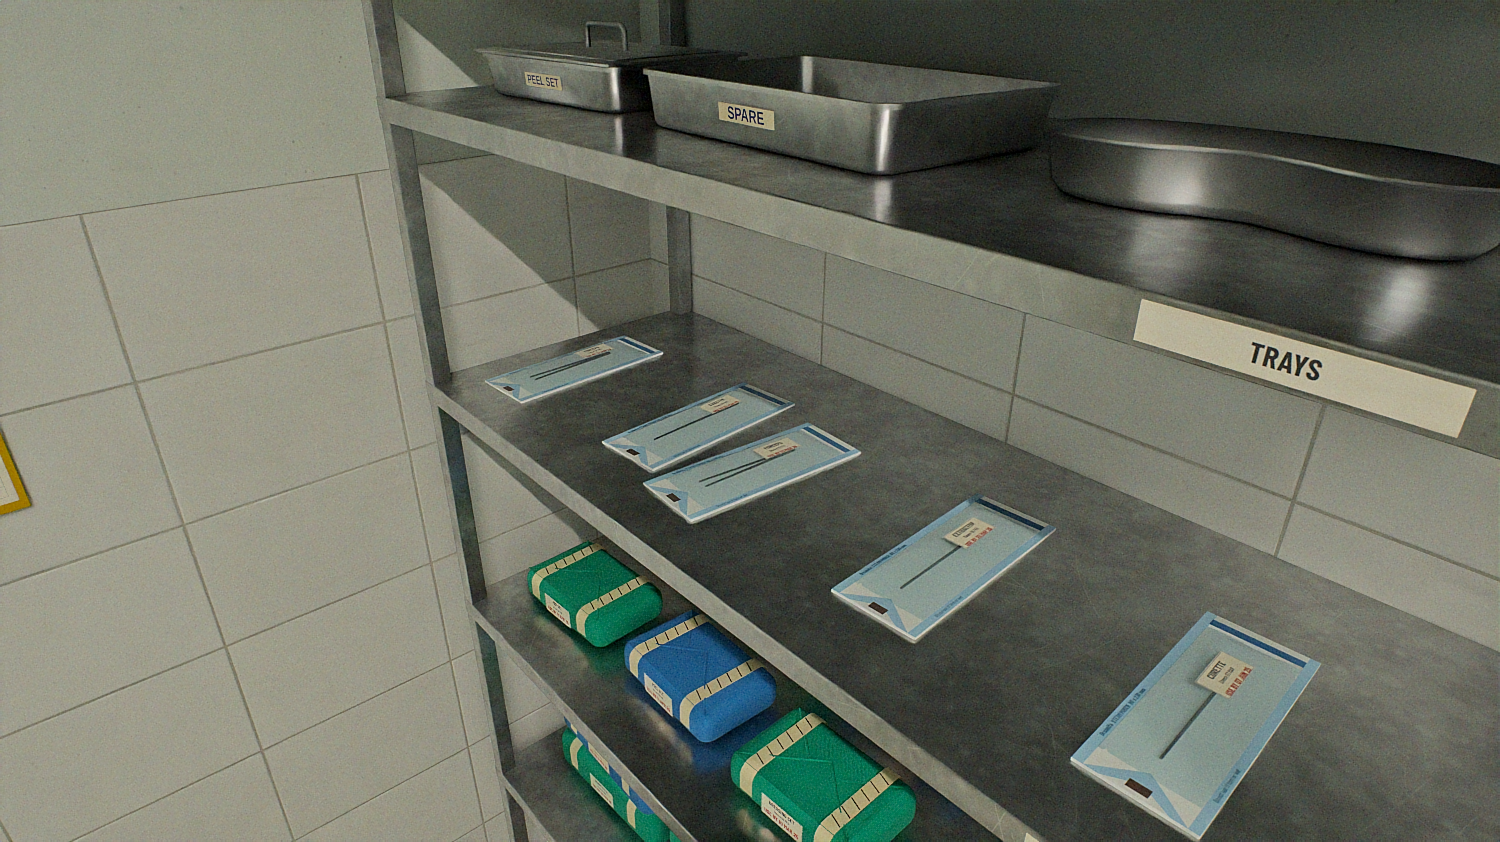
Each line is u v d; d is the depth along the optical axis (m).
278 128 1.052
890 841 0.975
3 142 0.889
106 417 1.031
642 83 0.882
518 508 1.473
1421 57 0.644
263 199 1.063
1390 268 0.438
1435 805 0.582
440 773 1.558
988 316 1.001
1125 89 0.815
